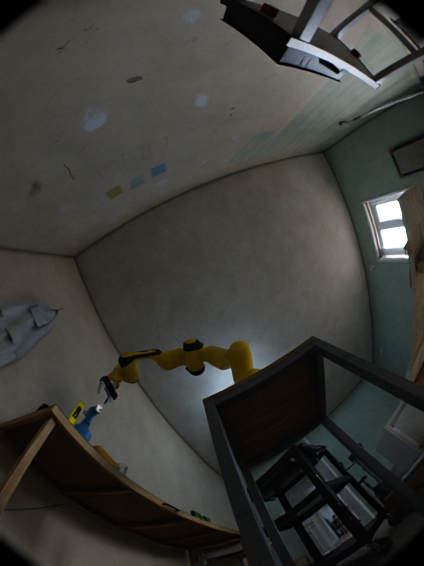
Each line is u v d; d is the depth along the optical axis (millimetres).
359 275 2650
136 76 395
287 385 462
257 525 102
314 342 448
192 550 499
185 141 1048
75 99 336
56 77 192
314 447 910
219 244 2125
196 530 494
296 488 2796
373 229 2197
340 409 2714
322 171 2369
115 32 157
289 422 481
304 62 193
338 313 2576
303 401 483
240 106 847
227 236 2137
